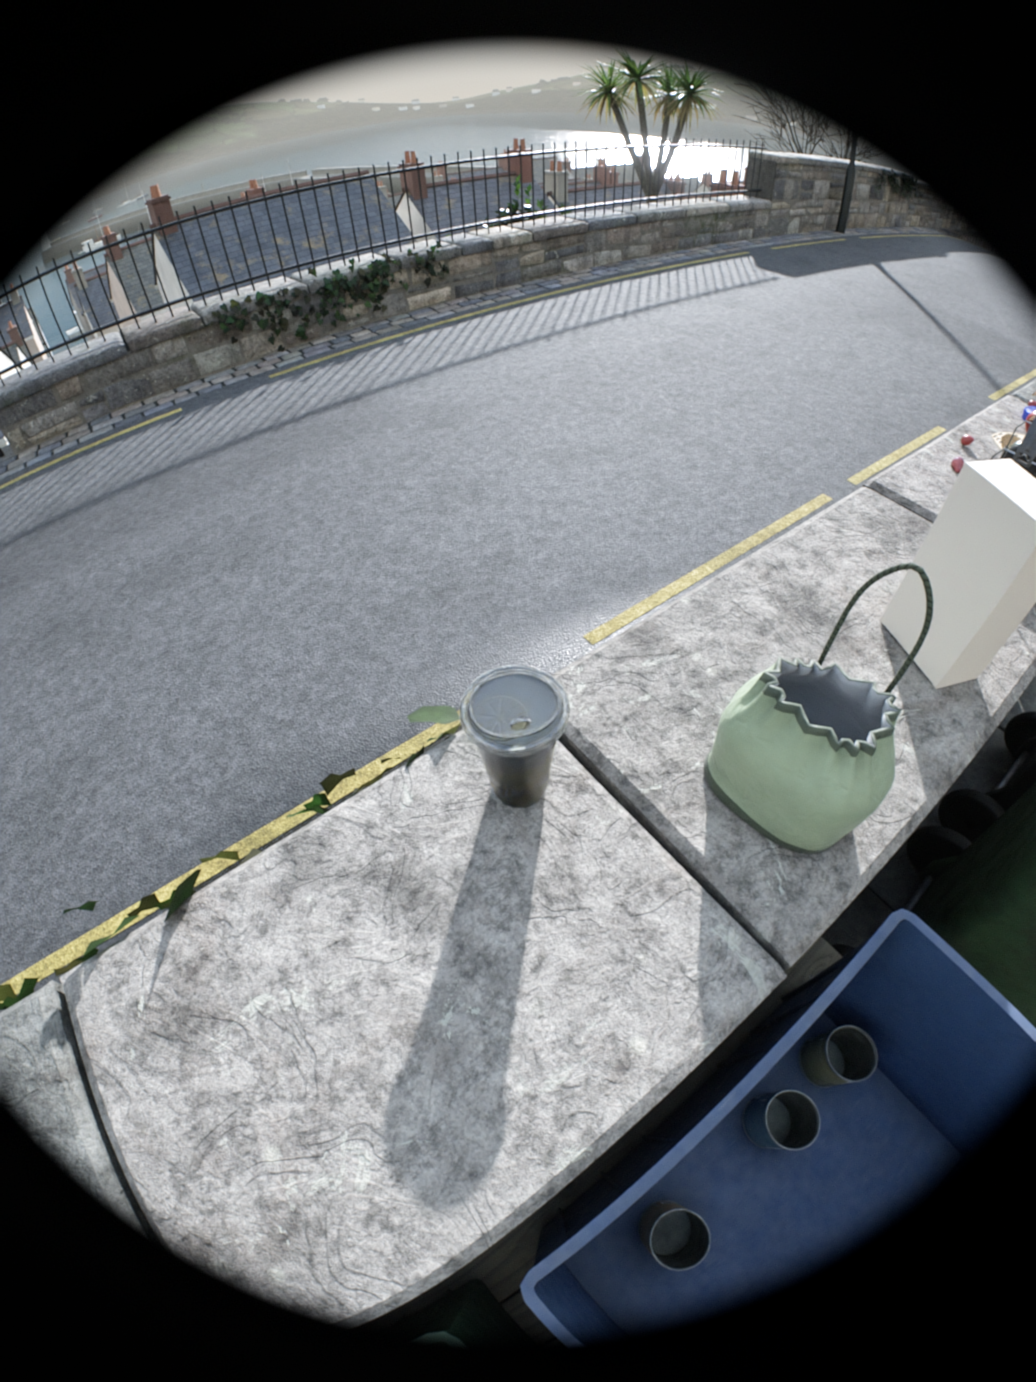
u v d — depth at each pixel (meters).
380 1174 0.408
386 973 0.508
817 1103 0.748
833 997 0.552
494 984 0.500
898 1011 0.675
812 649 0.735
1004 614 0.587
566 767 0.642
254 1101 0.442
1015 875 0.782
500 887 0.556
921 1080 0.690
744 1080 0.511
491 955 0.516
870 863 0.549
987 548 0.565
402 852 0.584
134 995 0.498
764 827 0.564
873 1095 0.745
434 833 0.596
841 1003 0.776
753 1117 0.704
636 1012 0.480
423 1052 0.466
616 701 0.696
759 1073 0.514
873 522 0.907
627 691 0.705
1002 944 0.841
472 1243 0.377
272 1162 0.413
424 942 0.525
